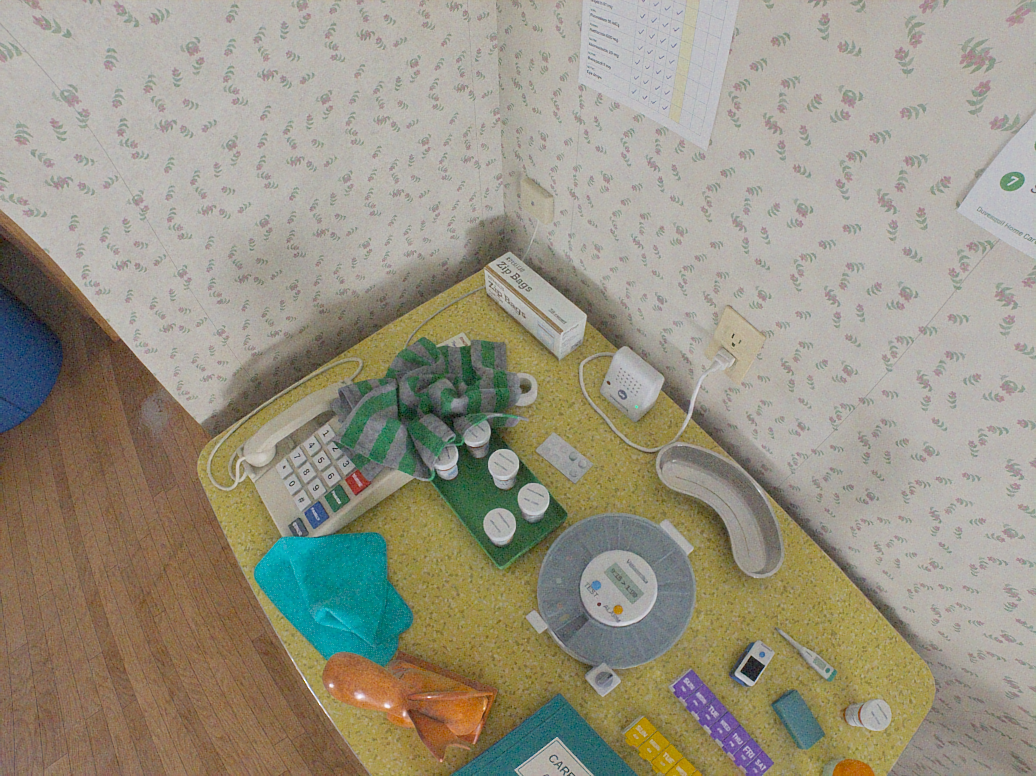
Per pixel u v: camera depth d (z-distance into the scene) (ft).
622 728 2.076
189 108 1.674
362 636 2.220
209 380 2.722
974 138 1.049
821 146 1.444
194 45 1.518
